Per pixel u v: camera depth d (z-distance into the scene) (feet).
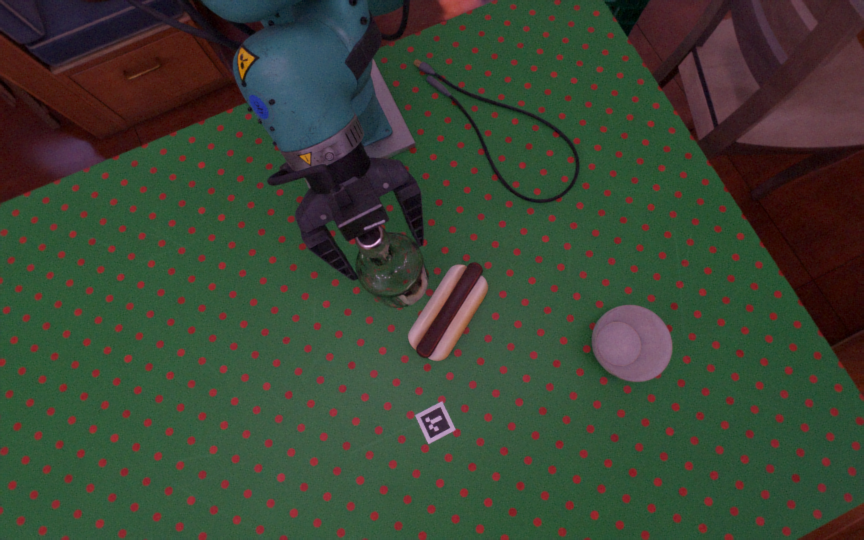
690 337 1.971
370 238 1.292
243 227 2.112
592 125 2.200
